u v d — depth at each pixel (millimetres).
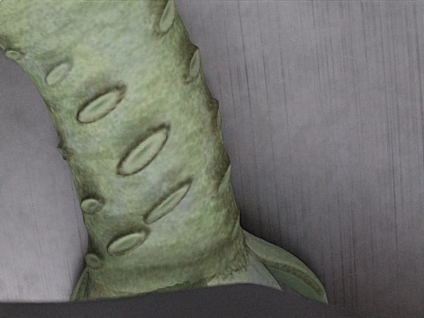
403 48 158
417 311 168
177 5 161
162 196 140
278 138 164
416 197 163
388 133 162
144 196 141
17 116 169
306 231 167
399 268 167
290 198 166
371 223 165
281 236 168
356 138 162
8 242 174
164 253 142
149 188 140
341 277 168
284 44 160
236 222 148
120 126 139
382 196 164
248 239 156
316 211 166
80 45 136
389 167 163
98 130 140
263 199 167
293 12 159
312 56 160
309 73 161
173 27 142
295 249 168
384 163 163
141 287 143
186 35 146
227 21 161
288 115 163
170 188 140
